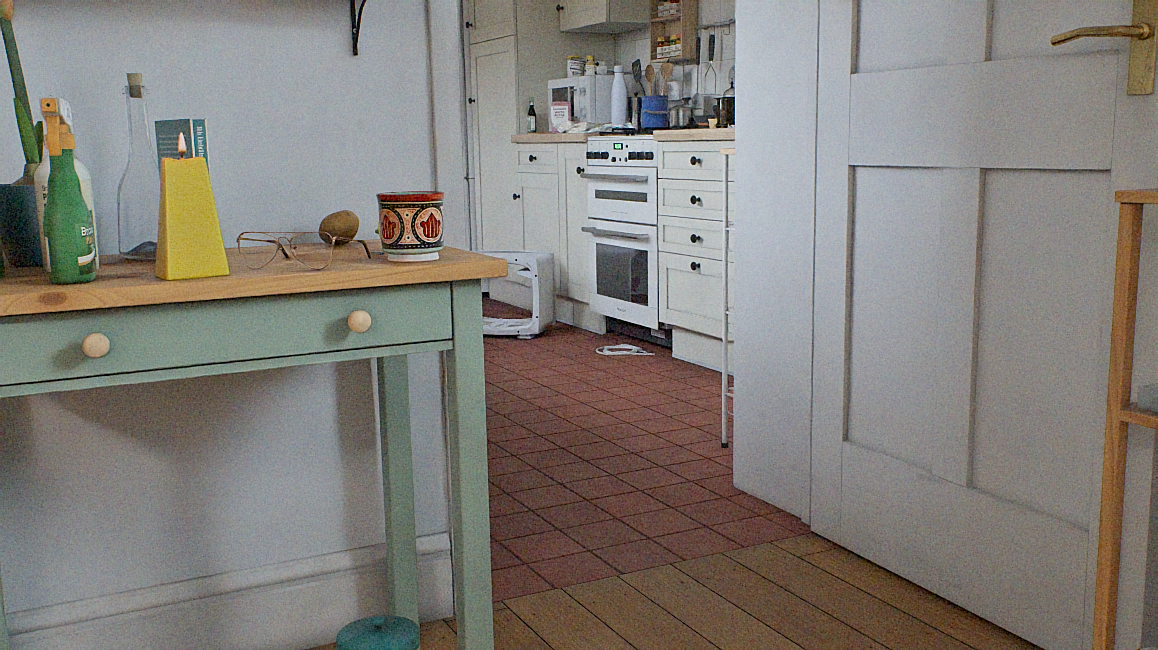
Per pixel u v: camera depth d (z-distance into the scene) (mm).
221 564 1896
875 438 2268
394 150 1928
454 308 1545
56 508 1765
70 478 1767
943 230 2021
